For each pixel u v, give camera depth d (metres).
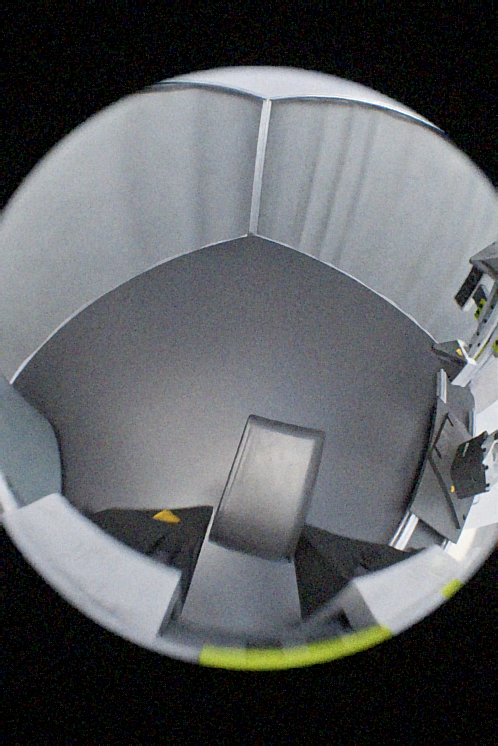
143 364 0.252
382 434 0.219
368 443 0.211
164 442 0.194
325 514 0.160
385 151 0.138
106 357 0.252
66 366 0.230
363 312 0.381
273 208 0.504
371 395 0.255
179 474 0.176
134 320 0.305
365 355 0.302
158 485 0.164
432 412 0.242
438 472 0.147
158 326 0.299
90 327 0.289
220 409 0.227
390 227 0.304
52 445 0.131
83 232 0.209
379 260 0.393
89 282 0.312
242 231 0.596
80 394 0.207
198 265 0.437
